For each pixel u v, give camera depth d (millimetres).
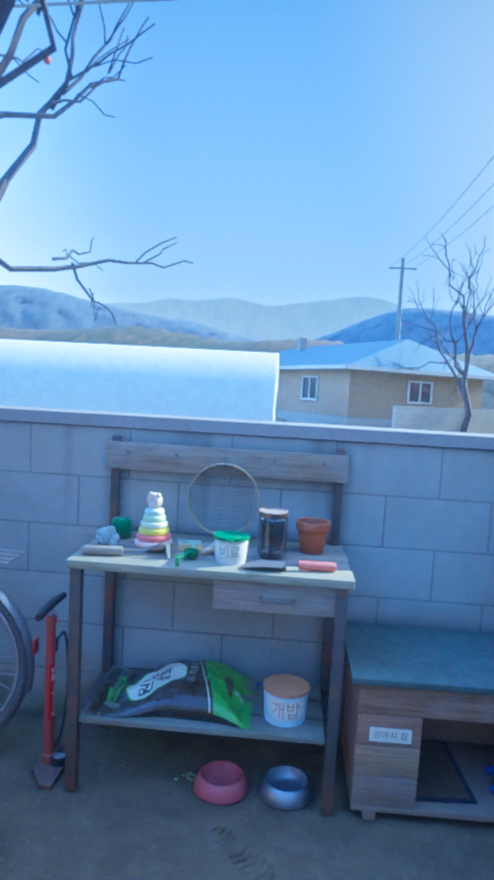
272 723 2055
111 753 2265
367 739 1952
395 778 1958
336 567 2040
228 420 2371
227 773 2156
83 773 2146
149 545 2065
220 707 2036
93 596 2448
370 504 2339
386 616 2372
